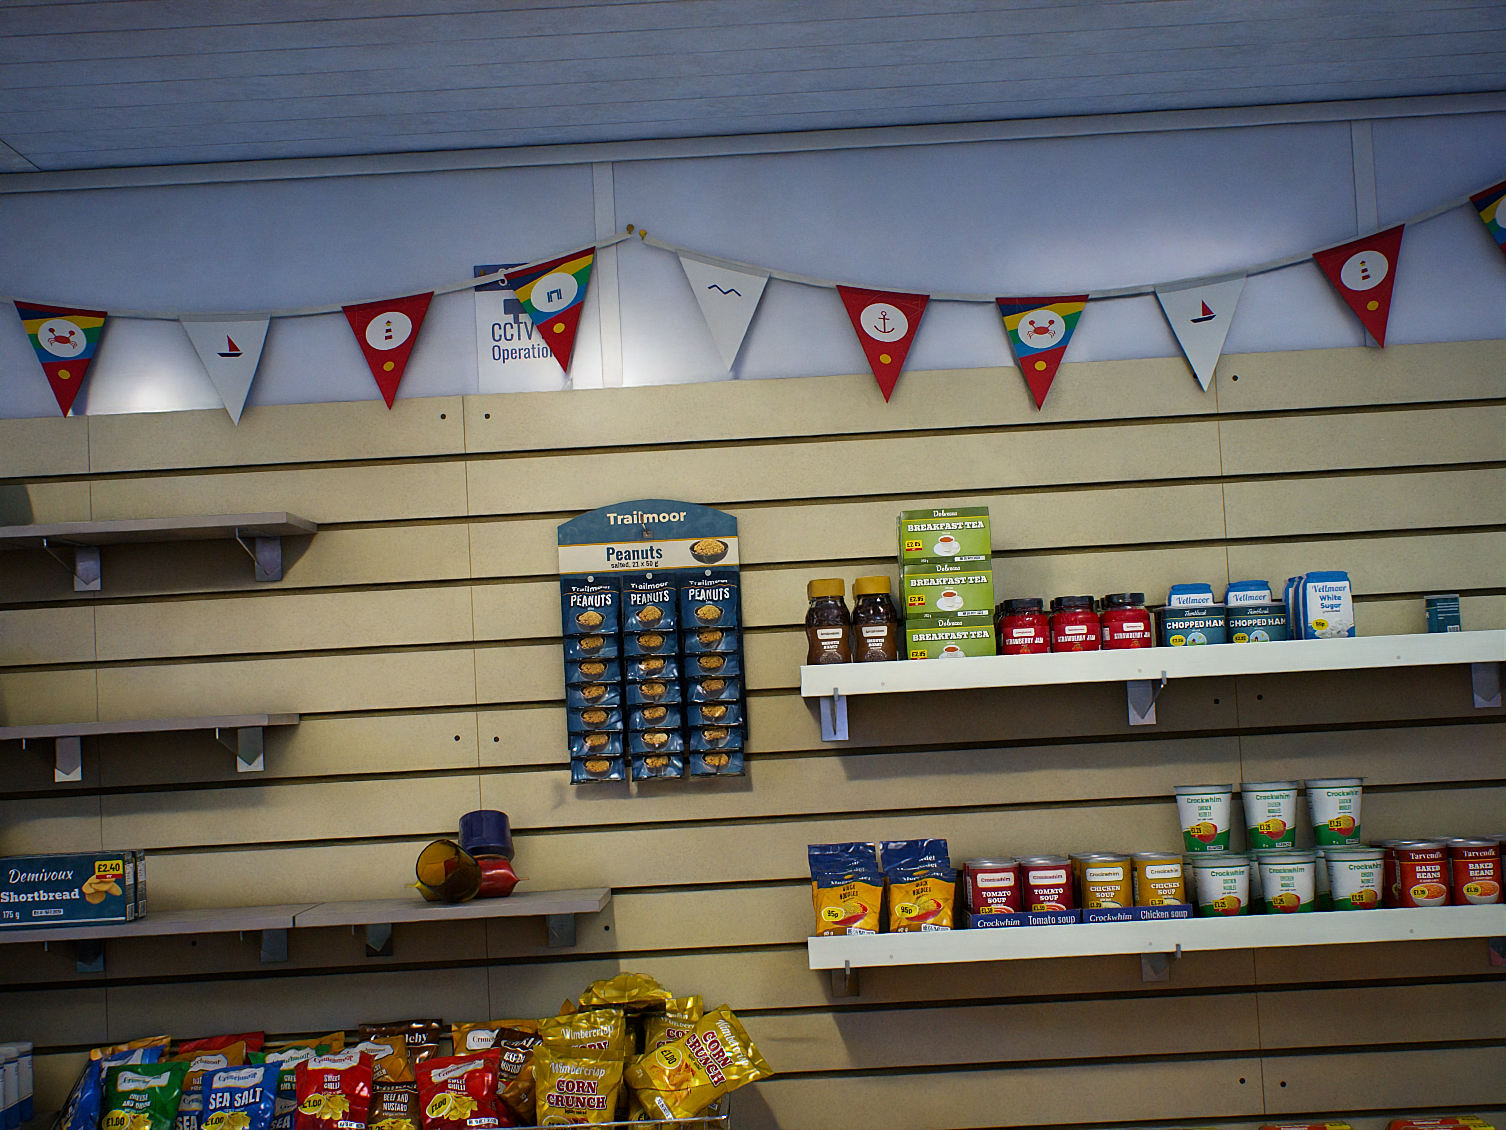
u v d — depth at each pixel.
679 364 3.989
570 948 3.908
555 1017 3.649
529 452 3.977
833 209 4.002
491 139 3.954
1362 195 3.988
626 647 3.880
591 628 3.877
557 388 3.987
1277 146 3.998
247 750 3.911
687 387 3.967
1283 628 3.753
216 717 3.696
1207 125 3.990
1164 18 3.467
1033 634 3.697
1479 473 3.938
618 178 4.011
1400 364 3.952
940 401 3.959
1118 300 3.985
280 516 3.715
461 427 3.968
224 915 3.749
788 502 3.965
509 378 3.989
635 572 3.937
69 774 3.936
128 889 3.699
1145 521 3.941
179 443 3.973
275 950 3.912
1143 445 3.949
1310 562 3.932
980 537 3.708
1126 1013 3.888
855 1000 3.896
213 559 3.959
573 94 3.705
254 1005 3.910
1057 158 4.002
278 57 3.433
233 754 3.938
